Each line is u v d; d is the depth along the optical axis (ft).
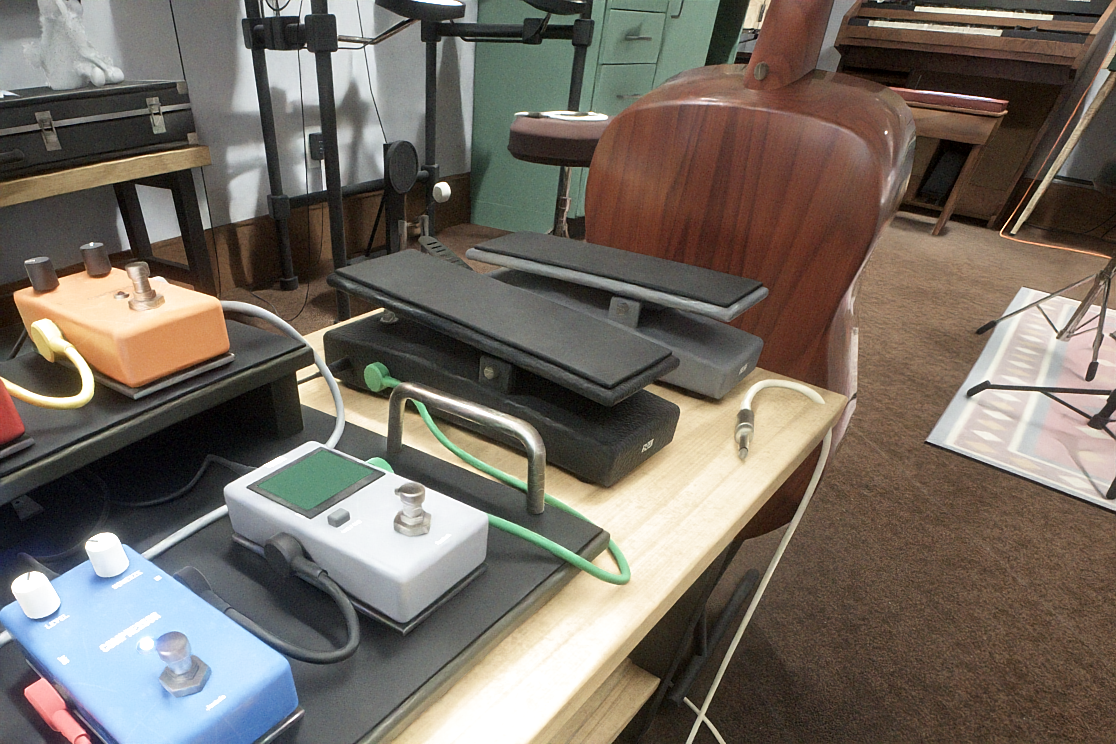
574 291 1.597
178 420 0.949
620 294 1.506
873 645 3.060
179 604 0.741
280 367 1.038
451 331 1.200
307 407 1.300
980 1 8.466
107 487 1.079
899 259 7.983
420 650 0.843
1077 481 4.153
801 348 1.975
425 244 6.535
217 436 1.225
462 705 0.874
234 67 5.340
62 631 0.715
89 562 0.796
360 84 6.296
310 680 0.810
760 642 3.061
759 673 2.929
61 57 3.793
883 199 1.565
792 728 2.722
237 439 1.215
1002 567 3.502
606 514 1.168
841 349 2.026
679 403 1.483
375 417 1.412
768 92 1.584
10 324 5.187
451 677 0.833
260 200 6.255
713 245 1.892
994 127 8.034
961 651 3.042
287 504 0.865
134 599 0.748
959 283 7.357
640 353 1.159
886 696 2.844
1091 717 2.769
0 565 0.971
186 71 5.086
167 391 0.943
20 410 0.918
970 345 5.894
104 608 0.739
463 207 8.323
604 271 1.450
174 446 1.203
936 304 6.727
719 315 1.335
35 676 0.817
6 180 3.733
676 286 1.388
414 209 7.741
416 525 0.818
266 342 1.066
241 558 0.970
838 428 2.217
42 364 1.033
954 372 5.406
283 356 1.039
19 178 3.760
